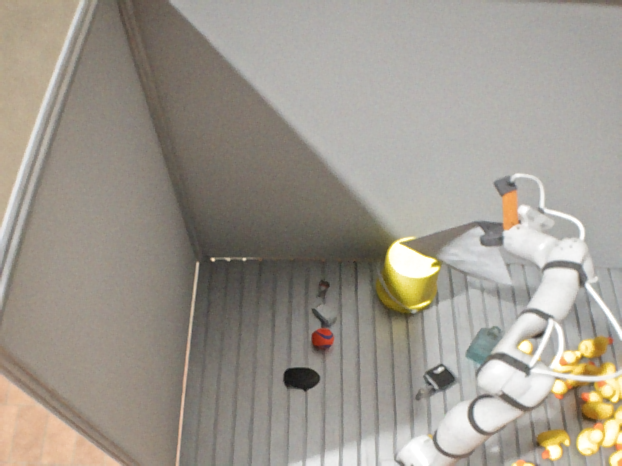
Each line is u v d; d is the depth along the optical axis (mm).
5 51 1168
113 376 1084
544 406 1680
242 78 1177
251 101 1241
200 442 1651
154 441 1389
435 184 1503
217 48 1101
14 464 2434
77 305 899
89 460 2438
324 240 1771
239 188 1538
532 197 1532
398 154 1398
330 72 1159
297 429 1662
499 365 909
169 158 1401
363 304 1807
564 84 1155
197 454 1638
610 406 1618
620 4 962
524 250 1149
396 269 1621
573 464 1613
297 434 1656
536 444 1636
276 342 1762
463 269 1574
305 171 1469
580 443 1602
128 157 1113
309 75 1168
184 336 1712
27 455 2448
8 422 2504
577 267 1011
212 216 1659
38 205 743
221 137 1351
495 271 1511
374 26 1046
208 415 1680
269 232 1735
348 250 1822
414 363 1732
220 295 1824
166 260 1466
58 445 2464
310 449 1640
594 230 1660
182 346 1688
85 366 941
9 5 1059
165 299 1471
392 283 1685
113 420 1087
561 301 986
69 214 848
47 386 752
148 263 1300
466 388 1701
